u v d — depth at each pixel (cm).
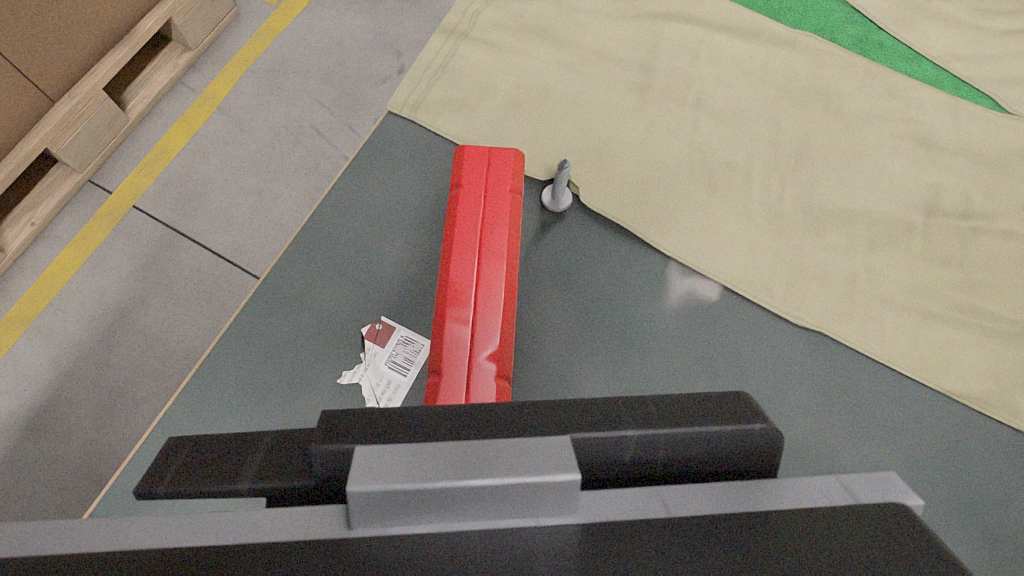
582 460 6.8
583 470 6.9
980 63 36.0
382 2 136.2
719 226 32.2
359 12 135.1
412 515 6.1
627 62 35.5
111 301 111.3
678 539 5.9
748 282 31.3
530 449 6.5
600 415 7.0
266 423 28.3
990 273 31.9
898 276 31.8
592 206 32.1
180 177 120.1
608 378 29.7
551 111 34.3
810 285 31.4
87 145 115.0
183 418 28.3
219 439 7.3
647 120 34.0
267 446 7.2
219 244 115.8
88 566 5.6
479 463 6.3
